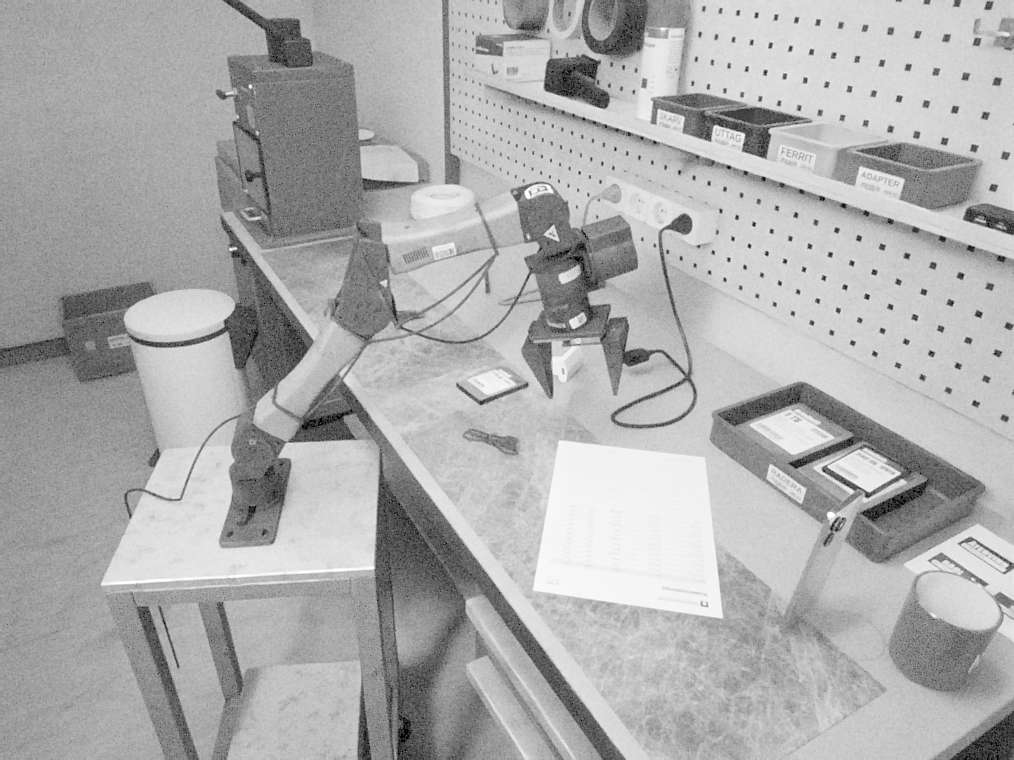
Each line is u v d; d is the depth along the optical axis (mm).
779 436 1058
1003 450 983
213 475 1147
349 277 894
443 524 958
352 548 1015
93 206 2907
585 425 1128
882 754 678
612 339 970
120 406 2778
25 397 2821
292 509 1082
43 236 2870
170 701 1095
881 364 1073
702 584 852
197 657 1825
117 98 2777
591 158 1552
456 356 1303
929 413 1063
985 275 915
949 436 1045
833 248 1096
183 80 2857
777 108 1121
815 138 1047
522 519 943
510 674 899
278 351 2138
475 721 1688
